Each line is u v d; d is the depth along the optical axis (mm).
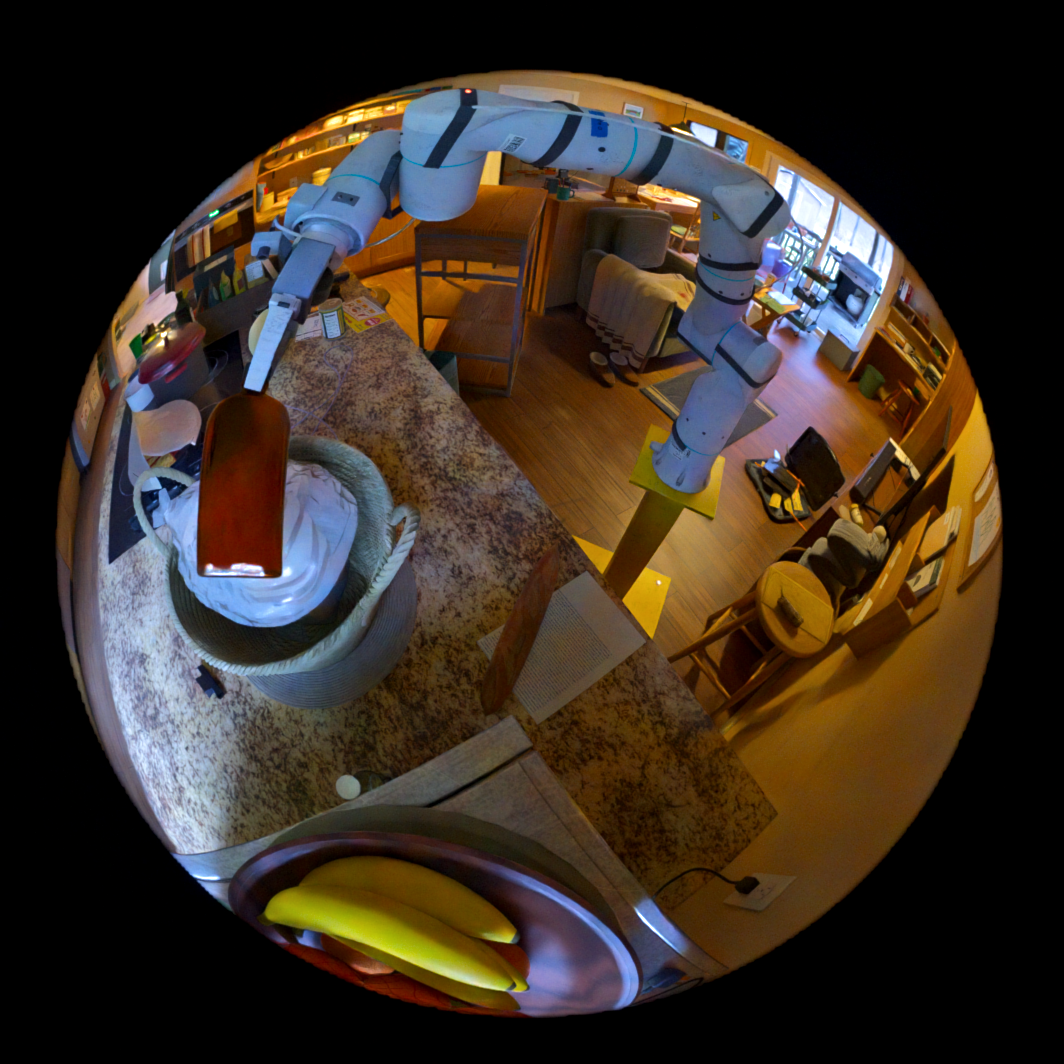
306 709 621
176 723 550
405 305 2823
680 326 763
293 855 189
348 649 592
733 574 1933
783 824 540
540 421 2287
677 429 941
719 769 636
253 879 169
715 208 453
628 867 543
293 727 601
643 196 3179
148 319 2947
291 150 1766
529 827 304
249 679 624
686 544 1988
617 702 689
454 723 646
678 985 195
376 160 322
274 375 1015
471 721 651
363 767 589
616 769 630
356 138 1995
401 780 314
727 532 2054
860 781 452
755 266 519
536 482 2074
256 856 178
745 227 391
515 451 2160
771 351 674
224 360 1043
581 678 705
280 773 557
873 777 425
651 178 339
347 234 357
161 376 794
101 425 2055
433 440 931
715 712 1542
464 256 1664
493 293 2120
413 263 3241
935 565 800
